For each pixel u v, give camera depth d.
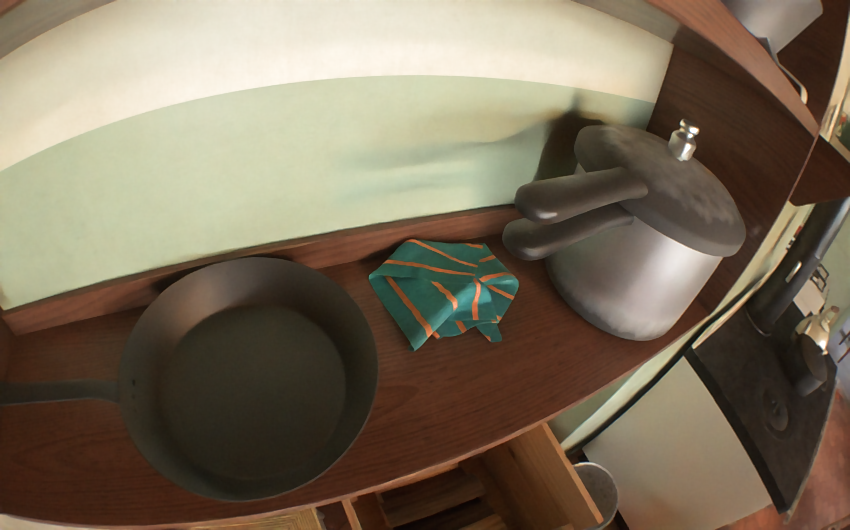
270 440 0.273
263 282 0.368
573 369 0.364
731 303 0.917
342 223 0.410
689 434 0.794
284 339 0.347
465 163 0.419
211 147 0.287
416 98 0.339
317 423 0.292
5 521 0.260
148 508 0.201
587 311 0.401
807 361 0.628
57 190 0.223
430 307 0.372
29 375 0.236
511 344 0.380
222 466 0.247
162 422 0.256
